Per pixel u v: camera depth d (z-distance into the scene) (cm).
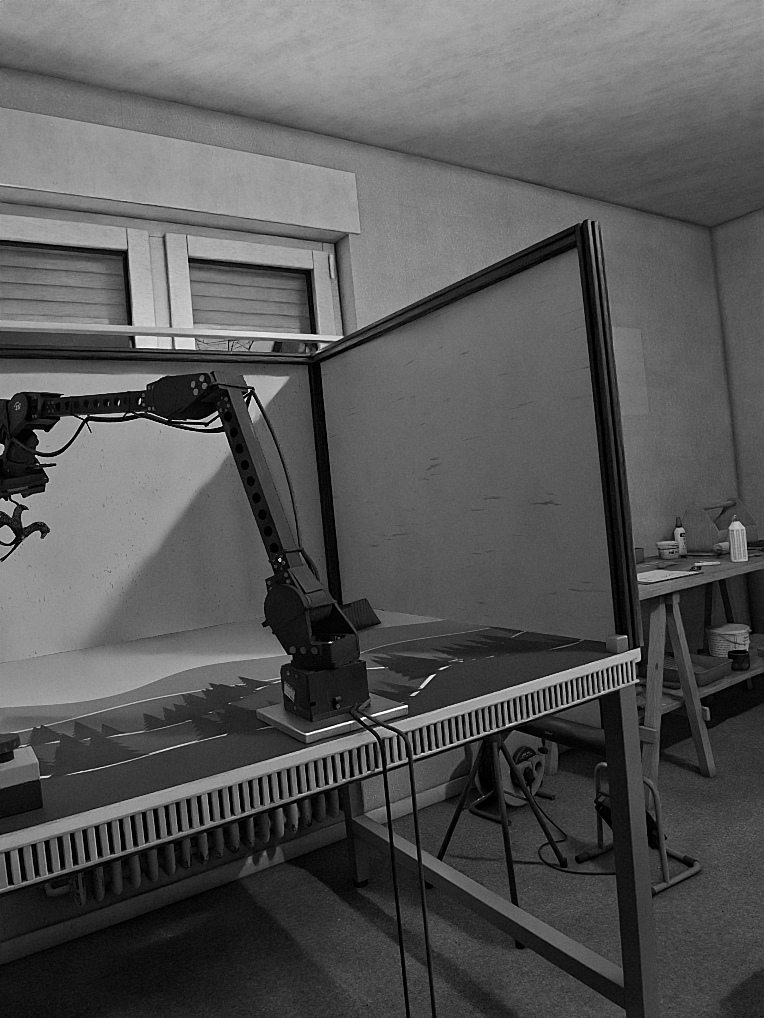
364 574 207.8
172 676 139.1
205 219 237.8
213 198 234.0
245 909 206.2
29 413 131.5
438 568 176.7
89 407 124.9
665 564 296.6
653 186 333.0
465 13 198.8
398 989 165.4
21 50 194.7
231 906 208.5
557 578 143.5
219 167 235.8
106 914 201.9
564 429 138.6
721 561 297.4
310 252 263.1
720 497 386.1
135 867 194.3
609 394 127.2
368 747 91.8
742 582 393.4
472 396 160.9
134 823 75.8
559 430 139.8
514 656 129.5
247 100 232.7
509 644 139.9
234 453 108.2
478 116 256.7
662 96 252.3
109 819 74.1
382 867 224.0
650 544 349.8
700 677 281.9
